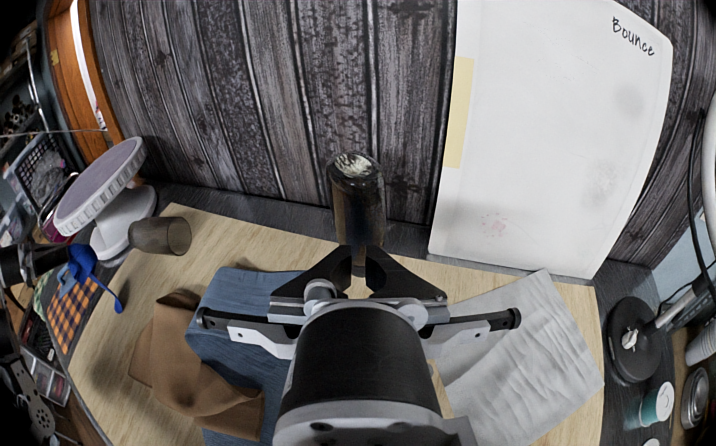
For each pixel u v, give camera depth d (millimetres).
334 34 258
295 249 394
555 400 202
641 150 185
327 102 331
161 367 217
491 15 182
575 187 253
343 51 273
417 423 52
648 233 279
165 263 373
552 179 260
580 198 257
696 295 106
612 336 228
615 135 196
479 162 281
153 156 543
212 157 474
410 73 273
